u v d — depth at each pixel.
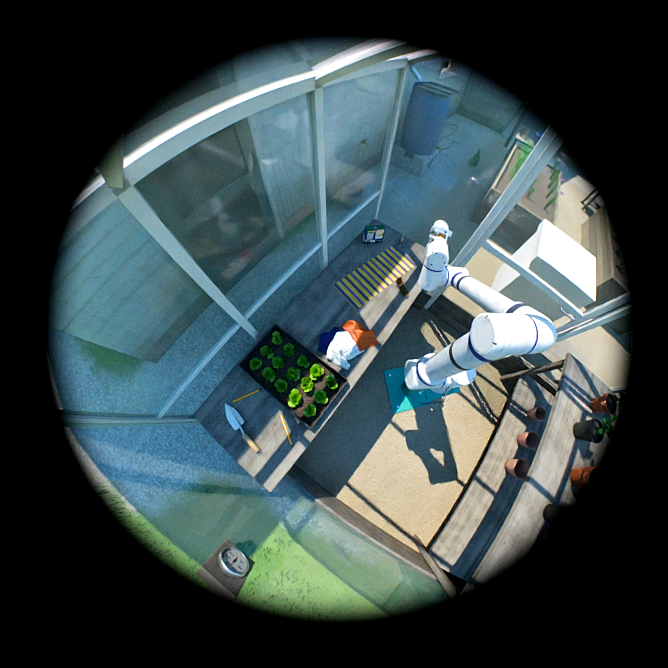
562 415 1.055
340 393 1.101
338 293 1.308
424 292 1.912
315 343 1.193
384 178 1.290
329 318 1.248
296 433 1.025
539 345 0.501
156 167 0.353
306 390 1.060
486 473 1.371
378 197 1.431
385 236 1.484
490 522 1.235
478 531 1.216
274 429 1.028
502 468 1.380
